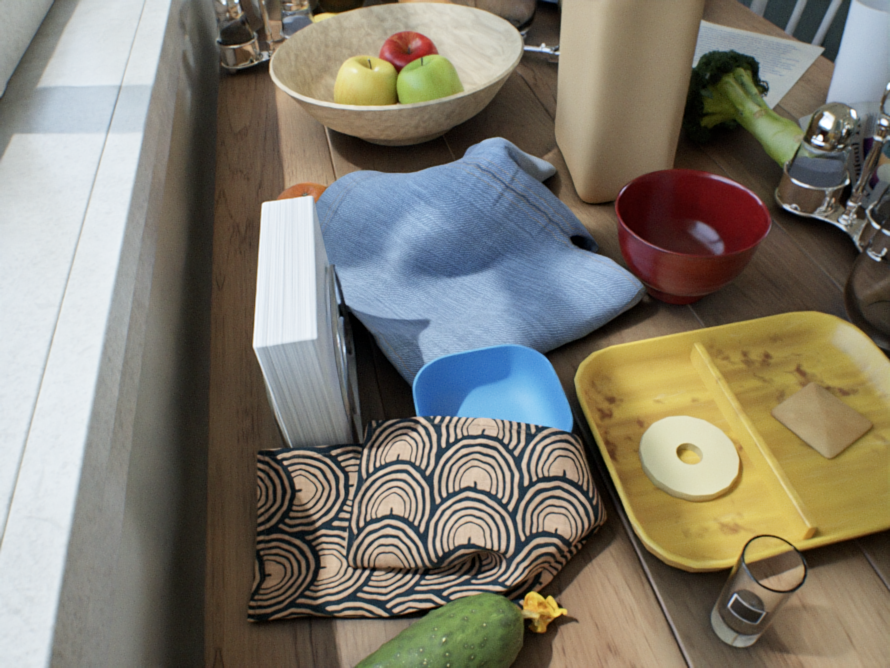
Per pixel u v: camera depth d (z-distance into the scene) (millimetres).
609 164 643
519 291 551
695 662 368
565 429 448
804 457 451
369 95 752
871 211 586
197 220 815
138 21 715
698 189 578
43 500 295
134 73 616
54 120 559
